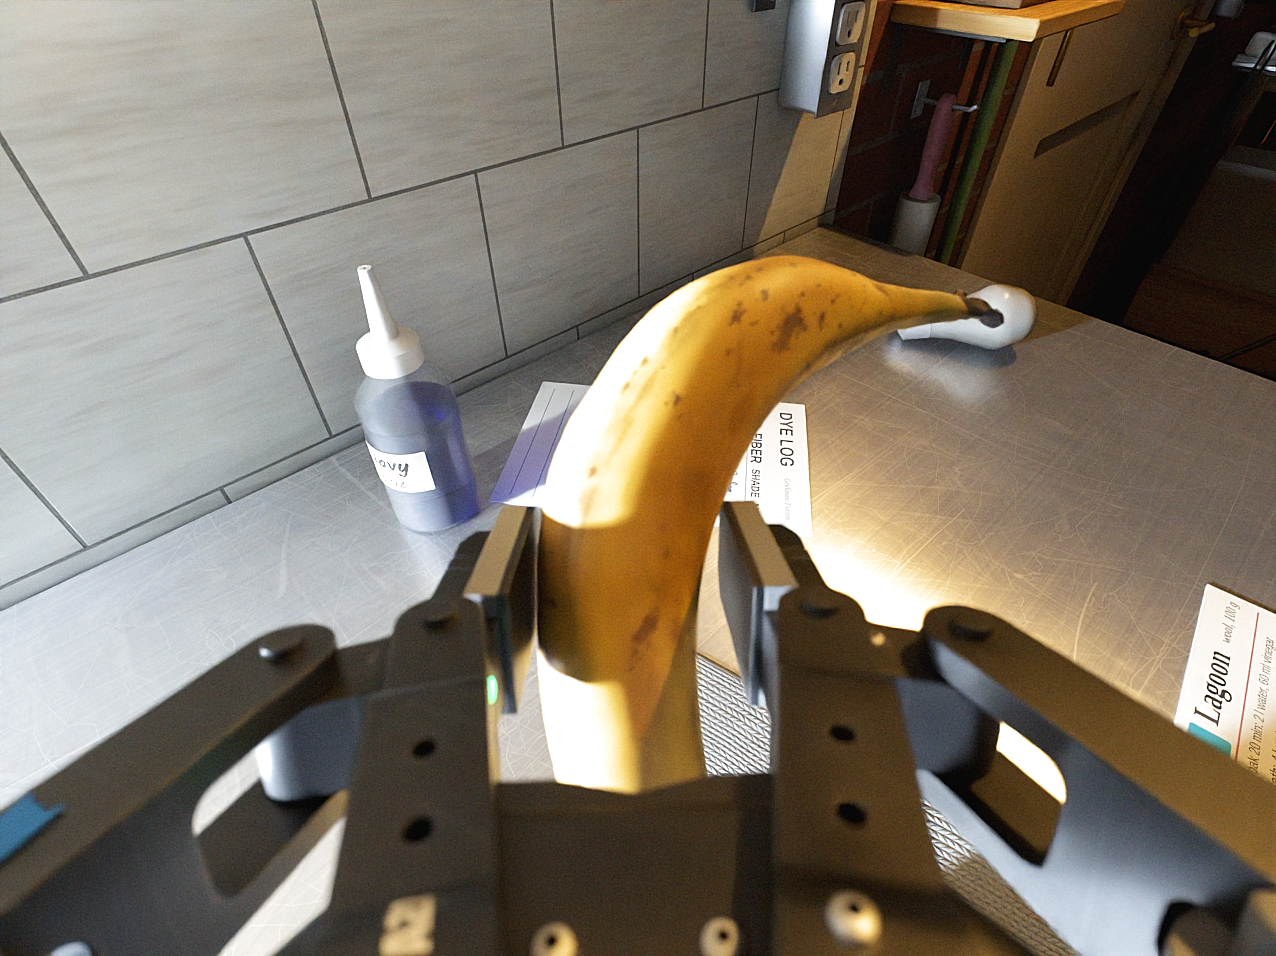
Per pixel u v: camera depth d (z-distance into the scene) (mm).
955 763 84
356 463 464
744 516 121
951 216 969
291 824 80
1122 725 67
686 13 495
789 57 586
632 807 60
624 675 108
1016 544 408
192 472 411
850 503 435
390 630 362
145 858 61
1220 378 542
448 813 52
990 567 395
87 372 346
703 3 502
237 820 81
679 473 117
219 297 372
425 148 410
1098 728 67
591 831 58
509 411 508
